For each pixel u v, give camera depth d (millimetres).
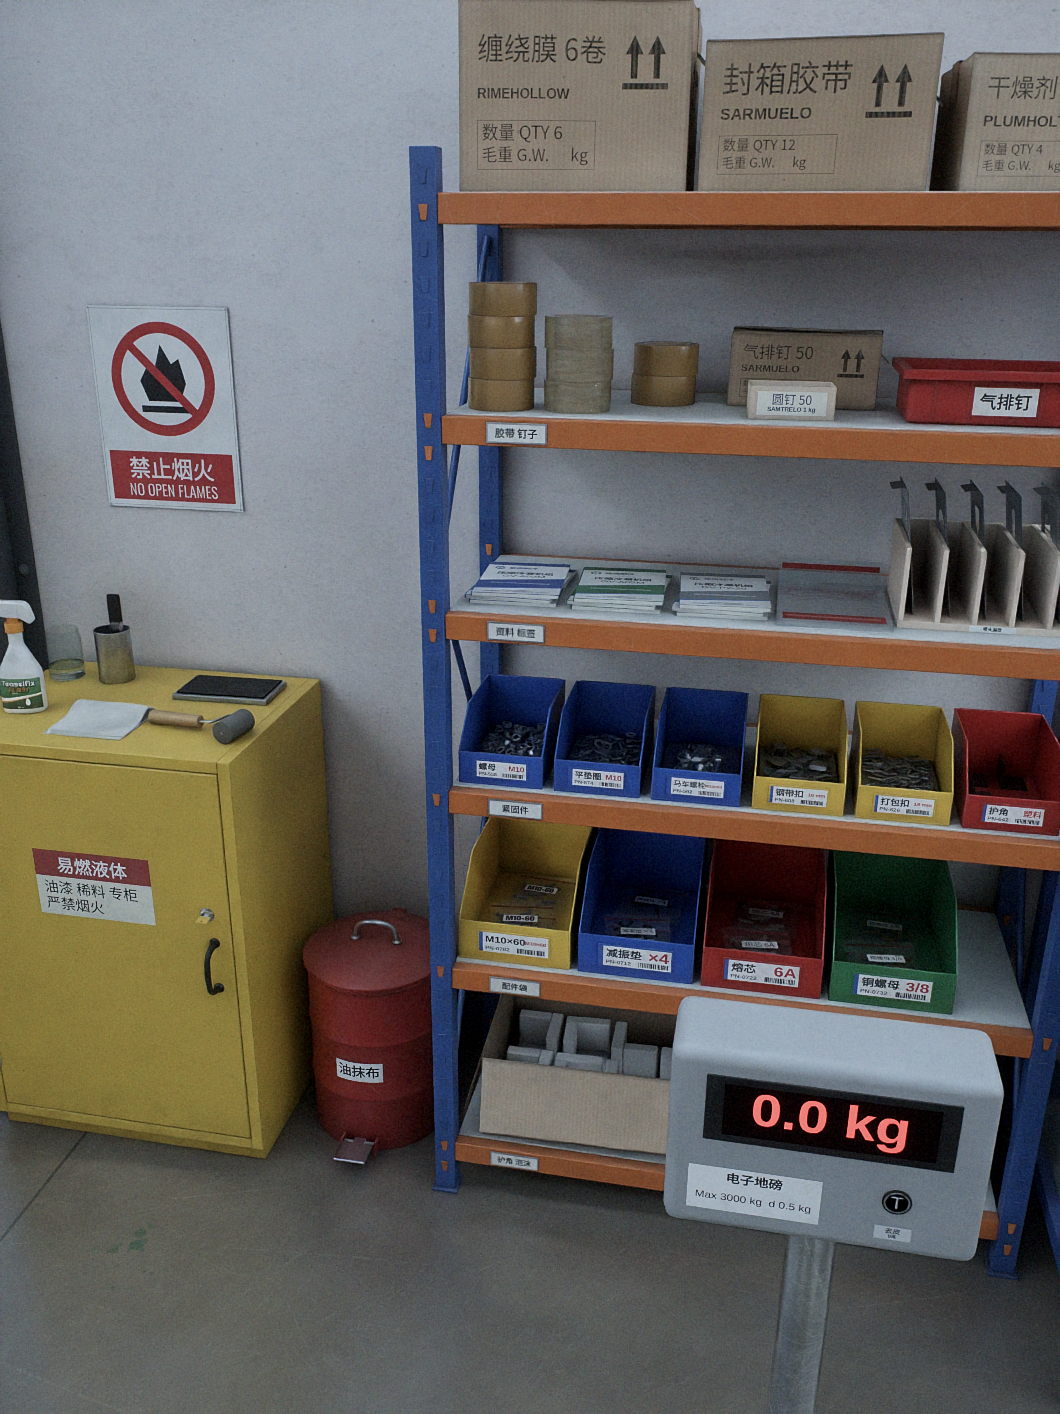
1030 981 2429
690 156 1877
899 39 1635
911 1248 1002
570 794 2091
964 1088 942
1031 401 1774
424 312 1822
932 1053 975
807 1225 1015
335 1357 2053
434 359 1845
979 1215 981
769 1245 2291
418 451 1901
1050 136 1678
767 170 1731
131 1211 2359
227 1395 1984
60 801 2258
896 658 1869
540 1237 2305
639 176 1777
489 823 2429
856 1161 983
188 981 2347
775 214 1685
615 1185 2434
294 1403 1971
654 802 2064
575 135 1770
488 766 2110
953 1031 1003
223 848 2225
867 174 1701
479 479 2318
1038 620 1934
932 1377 2025
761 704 2211
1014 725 2133
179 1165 2478
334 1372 2026
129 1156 2501
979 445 1738
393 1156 2507
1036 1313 2149
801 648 1893
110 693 2486
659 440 1824
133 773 2204
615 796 2085
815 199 1668
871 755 2204
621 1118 2299
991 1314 2146
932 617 1946
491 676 2297
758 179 1738
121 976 2376
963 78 1720
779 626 1935
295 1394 1987
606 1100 2300
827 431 1772
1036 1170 2267
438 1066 2315
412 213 1777
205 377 2403
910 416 1817
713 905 2442
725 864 2460
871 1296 2181
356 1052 2439
